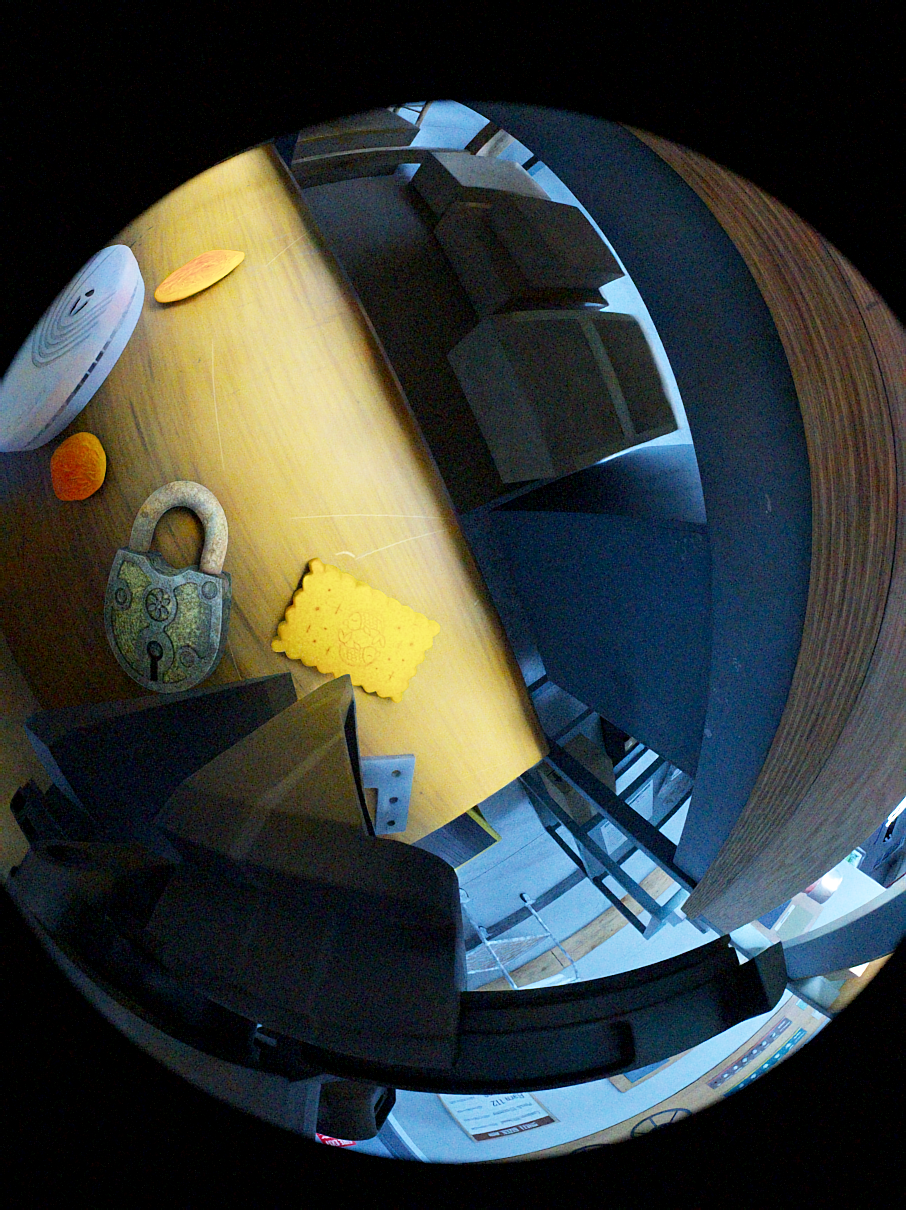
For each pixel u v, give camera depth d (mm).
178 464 89
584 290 508
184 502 88
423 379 593
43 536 57
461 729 184
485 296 508
